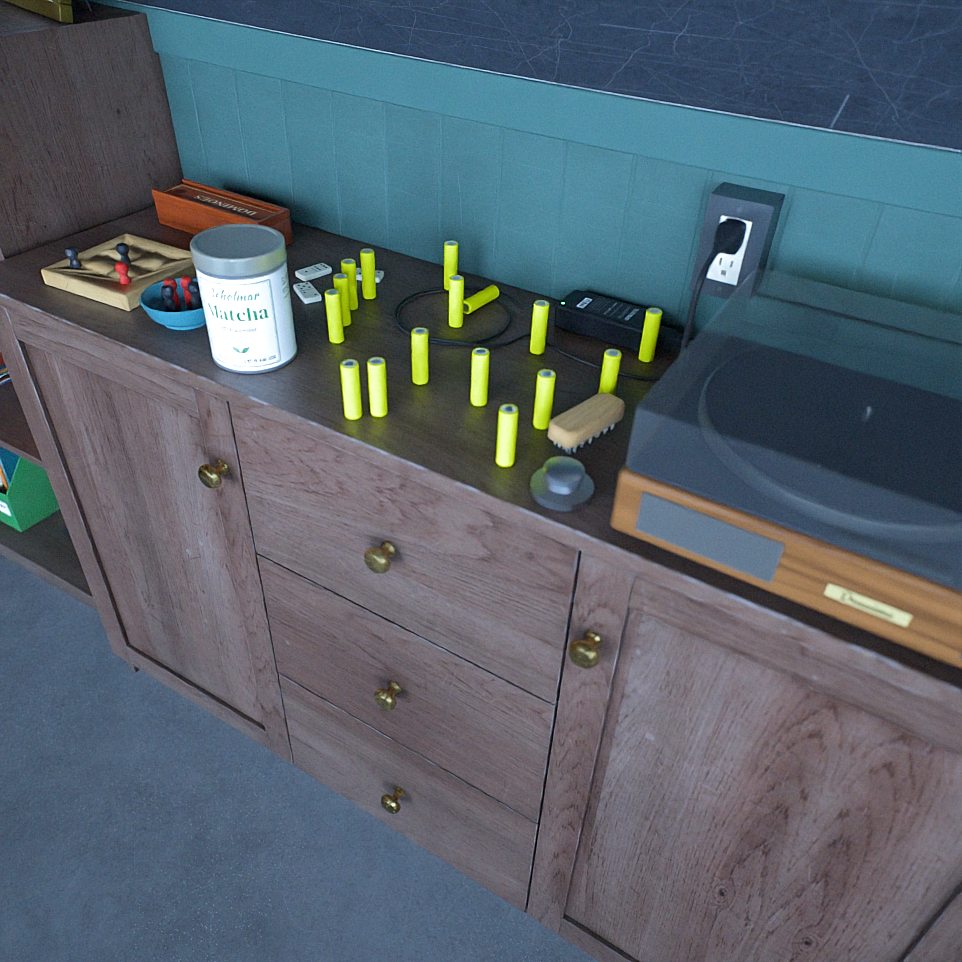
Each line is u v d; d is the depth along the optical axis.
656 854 0.999
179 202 1.241
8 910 1.308
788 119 0.872
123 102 1.263
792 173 0.888
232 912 1.311
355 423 0.882
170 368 0.969
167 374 0.979
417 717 1.118
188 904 1.319
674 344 1.011
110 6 1.273
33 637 1.728
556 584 0.828
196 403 1.001
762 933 0.967
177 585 1.319
